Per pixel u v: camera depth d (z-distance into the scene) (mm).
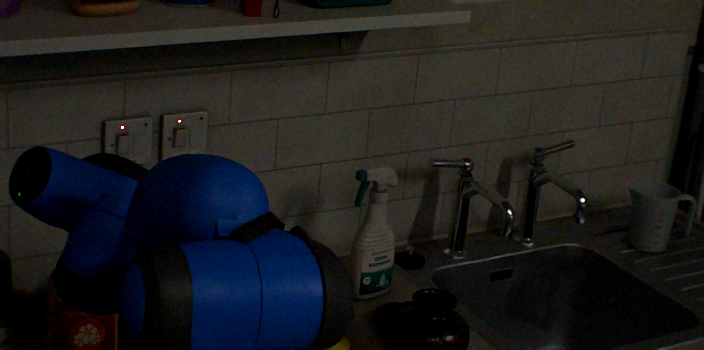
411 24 2091
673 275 2549
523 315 2636
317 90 2322
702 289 2500
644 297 2504
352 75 2351
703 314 2383
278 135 2314
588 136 2732
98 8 1889
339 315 1155
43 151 1477
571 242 2642
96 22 1873
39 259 2152
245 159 2295
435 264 2484
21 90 2026
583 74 2657
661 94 2804
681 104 2864
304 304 1134
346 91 2357
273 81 2266
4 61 1959
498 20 2498
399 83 2414
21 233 2117
